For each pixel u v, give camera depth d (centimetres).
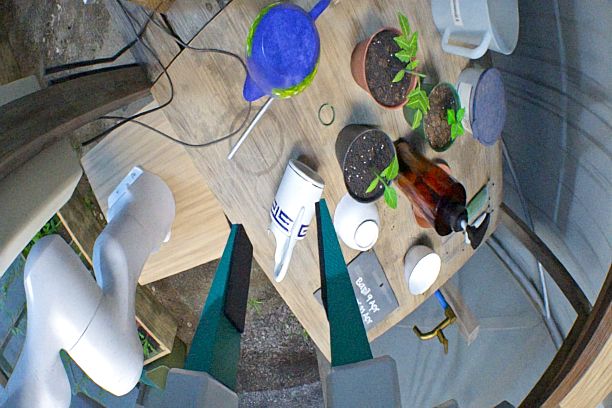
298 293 51.3
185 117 36.8
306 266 48.6
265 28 21.9
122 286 34.3
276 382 193.3
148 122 50.4
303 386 198.3
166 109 36.1
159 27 30.3
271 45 22.4
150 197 50.4
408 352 194.0
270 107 36.9
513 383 40.9
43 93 13.6
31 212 11.8
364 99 36.7
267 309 156.2
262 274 144.8
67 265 24.8
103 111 23.0
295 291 51.0
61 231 110.7
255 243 46.0
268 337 167.5
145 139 51.8
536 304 48.6
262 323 161.7
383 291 51.9
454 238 48.6
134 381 29.7
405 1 30.2
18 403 14.1
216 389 5.7
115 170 54.1
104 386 26.5
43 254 21.8
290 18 21.7
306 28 22.1
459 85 33.7
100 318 27.3
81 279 26.5
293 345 172.6
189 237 62.0
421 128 31.0
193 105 36.2
